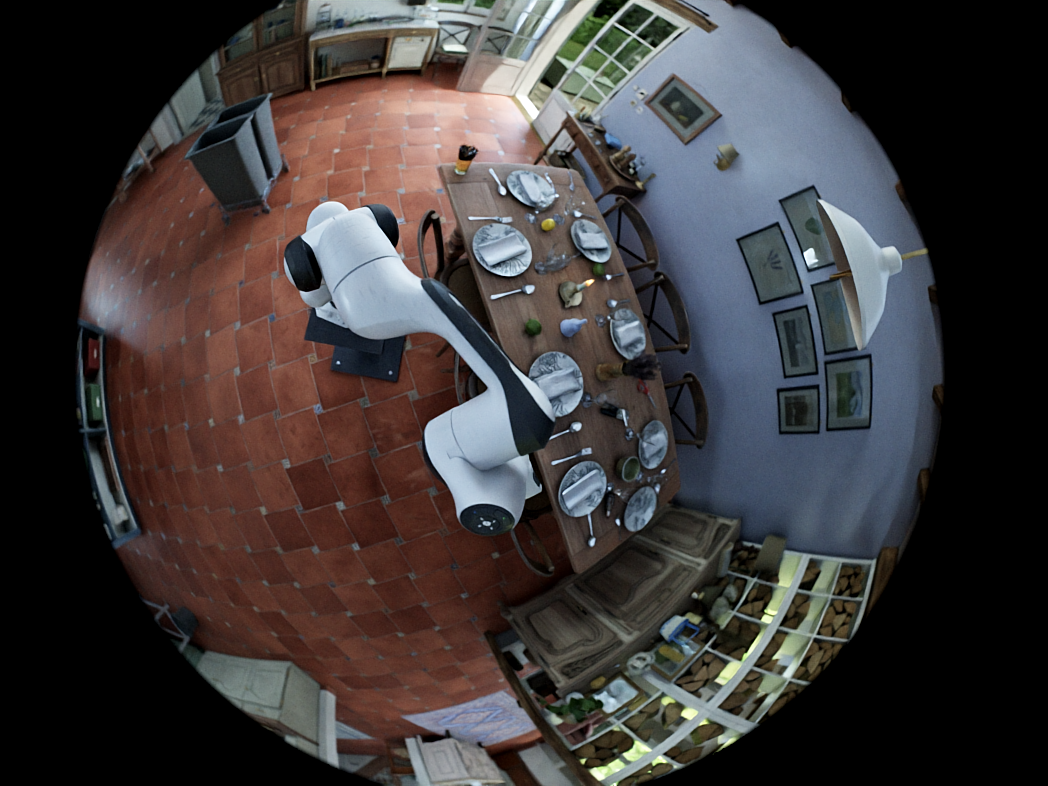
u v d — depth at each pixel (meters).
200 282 1.012
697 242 1.486
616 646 0.917
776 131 0.533
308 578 1.149
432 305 0.296
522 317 1.121
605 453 1.214
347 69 1.305
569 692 0.698
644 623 1.003
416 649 1.315
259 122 0.626
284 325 1.344
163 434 0.753
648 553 1.631
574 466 1.114
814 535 0.813
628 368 1.082
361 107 1.588
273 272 1.316
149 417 0.674
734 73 0.458
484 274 1.077
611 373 1.150
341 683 0.888
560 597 1.522
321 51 0.904
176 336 0.895
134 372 0.585
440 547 1.575
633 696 0.597
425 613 1.430
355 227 0.277
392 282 0.288
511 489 0.326
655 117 1.211
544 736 0.438
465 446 0.315
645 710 0.467
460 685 1.337
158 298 0.760
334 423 1.432
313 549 1.224
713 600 0.982
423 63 1.743
